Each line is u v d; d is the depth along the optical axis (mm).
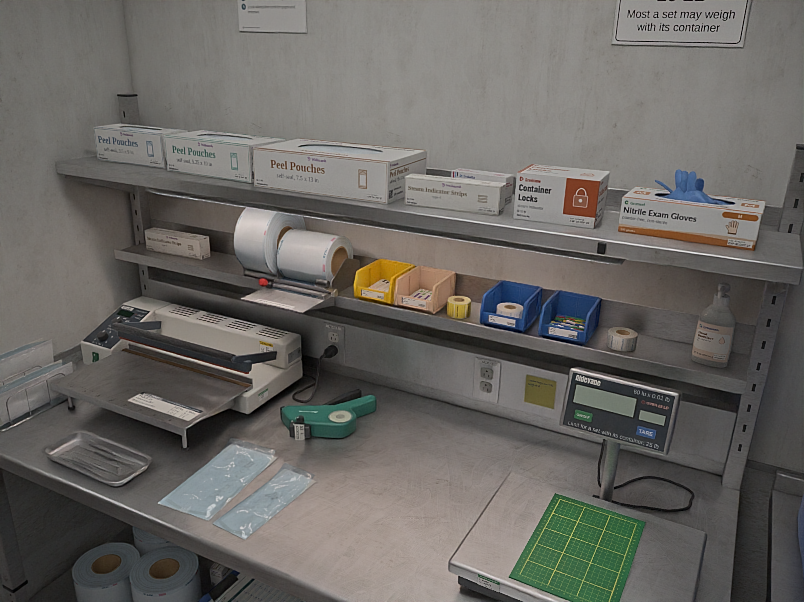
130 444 1684
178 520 1426
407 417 1830
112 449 1652
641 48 1448
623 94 1492
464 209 1455
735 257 1188
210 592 1957
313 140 1755
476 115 1657
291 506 1476
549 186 1358
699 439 1559
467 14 1592
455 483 1564
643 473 1615
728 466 1552
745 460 1530
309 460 1636
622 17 1443
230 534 1390
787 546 1390
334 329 1940
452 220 1408
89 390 1765
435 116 1706
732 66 1383
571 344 1507
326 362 2059
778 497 1539
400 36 1683
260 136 1804
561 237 1314
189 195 1766
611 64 1484
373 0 1686
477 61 1615
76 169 1879
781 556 1362
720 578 1303
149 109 2129
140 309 2110
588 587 1171
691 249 1229
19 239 1890
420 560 1331
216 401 1726
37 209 1922
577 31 1495
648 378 1665
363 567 1311
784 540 1406
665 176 1505
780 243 1278
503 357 1742
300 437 1714
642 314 1569
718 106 1416
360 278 1749
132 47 2083
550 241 1327
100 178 1847
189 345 1805
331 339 1954
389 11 1676
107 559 2104
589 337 1544
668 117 1465
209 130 2046
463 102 1662
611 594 1158
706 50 1395
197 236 2047
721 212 1232
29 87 1837
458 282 1761
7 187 1833
